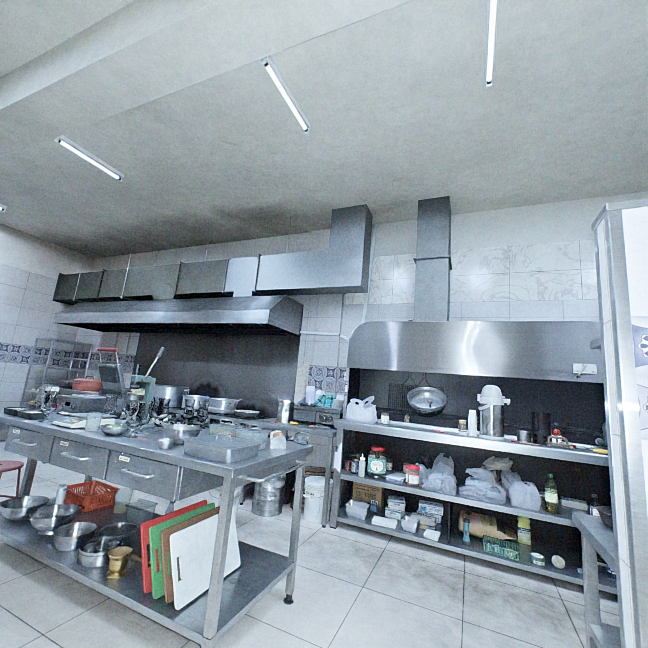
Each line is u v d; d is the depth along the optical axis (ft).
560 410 9.770
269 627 5.641
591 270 10.206
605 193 10.337
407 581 7.387
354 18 5.119
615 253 2.888
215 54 5.883
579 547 8.952
